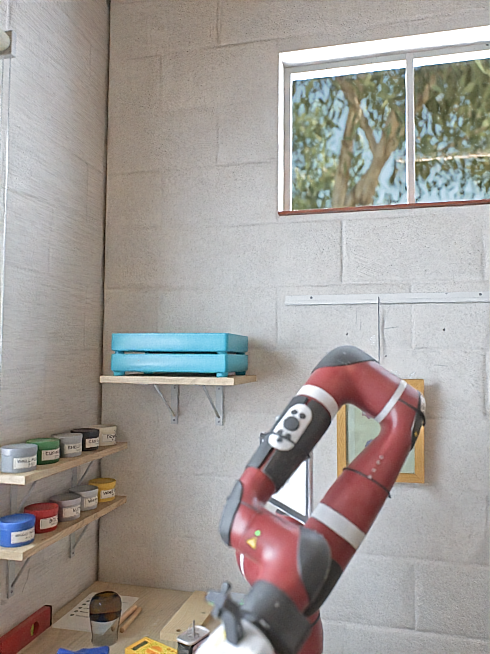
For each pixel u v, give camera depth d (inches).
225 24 70.12
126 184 72.15
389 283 63.33
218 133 69.56
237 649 29.73
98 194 71.24
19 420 55.53
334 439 63.78
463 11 62.92
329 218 65.52
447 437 60.75
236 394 66.93
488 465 59.53
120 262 71.76
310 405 41.38
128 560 69.06
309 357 64.98
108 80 74.68
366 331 63.53
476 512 59.62
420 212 62.89
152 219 70.93
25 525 49.85
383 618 61.35
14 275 54.80
